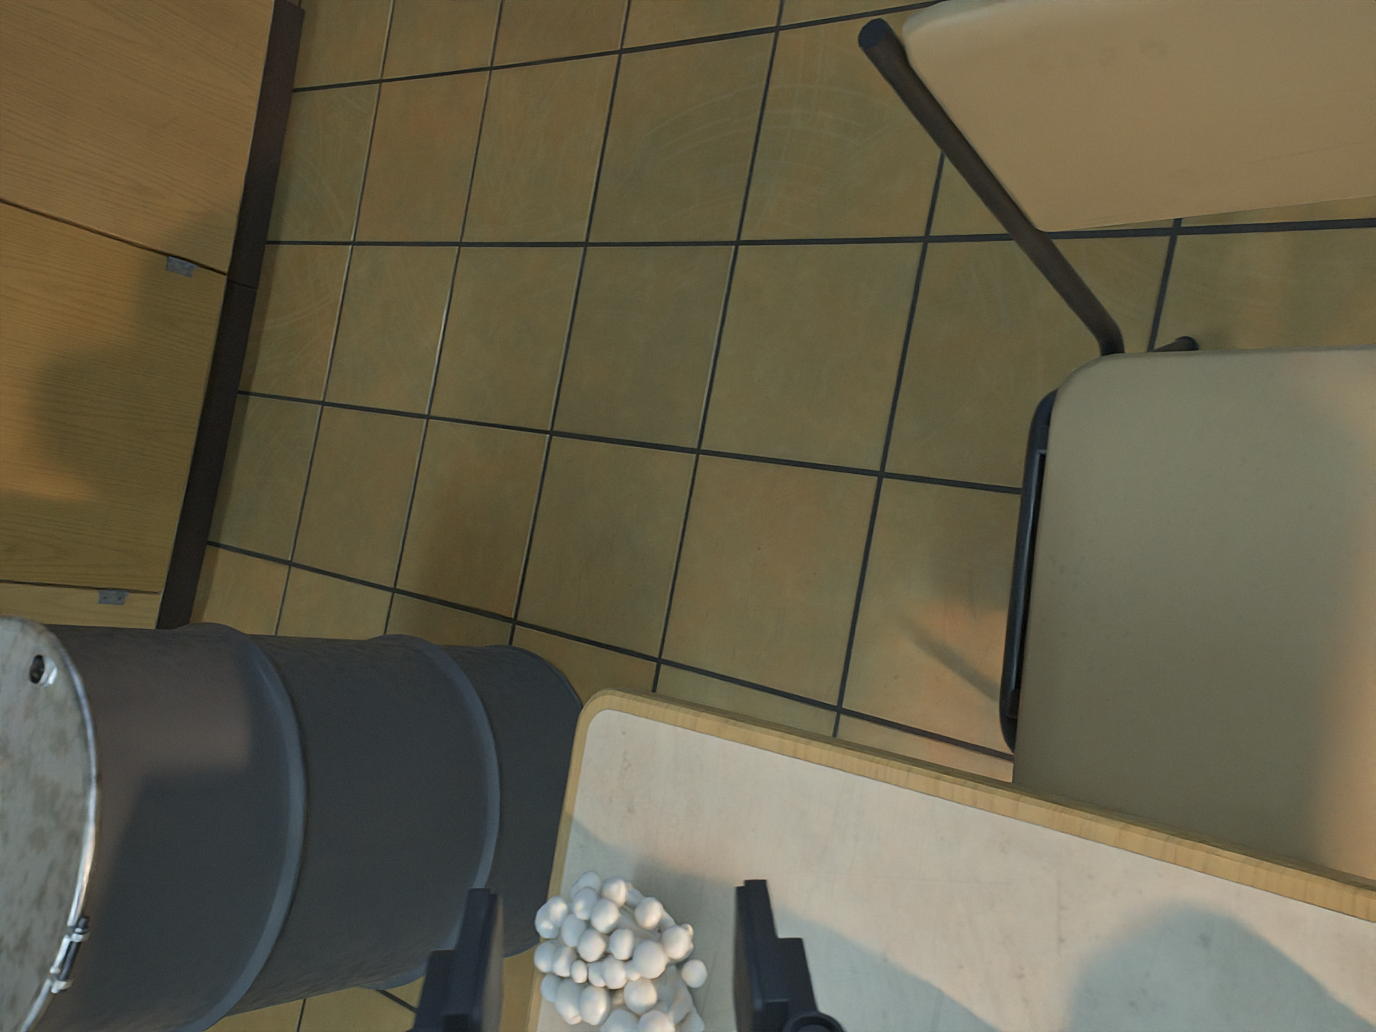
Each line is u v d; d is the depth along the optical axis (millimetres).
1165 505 934
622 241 1949
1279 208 1357
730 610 1718
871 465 1612
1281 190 749
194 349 2386
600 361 1941
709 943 764
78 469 2255
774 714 1650
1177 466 933
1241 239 1375
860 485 1618
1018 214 847
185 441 2394
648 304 1895
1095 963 625
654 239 1906
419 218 2269
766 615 1680
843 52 1736
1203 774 894
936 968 674
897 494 1583
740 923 269
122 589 2361
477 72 2221
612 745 834
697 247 1850
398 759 1547
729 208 1822
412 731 1585
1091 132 731
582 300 1985
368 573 2218
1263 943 583
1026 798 658
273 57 2531
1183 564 921
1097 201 802
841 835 719
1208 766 893
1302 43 628
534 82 2125
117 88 2236
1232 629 896
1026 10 646
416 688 1644
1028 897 649
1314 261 1328
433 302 2214
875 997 693
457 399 2138
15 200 2134
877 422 1616
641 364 1887
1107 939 623
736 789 767
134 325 2298
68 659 1319
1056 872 642
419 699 1631
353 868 1478
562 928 744
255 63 2419
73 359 2227
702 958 766
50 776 1332
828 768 730
